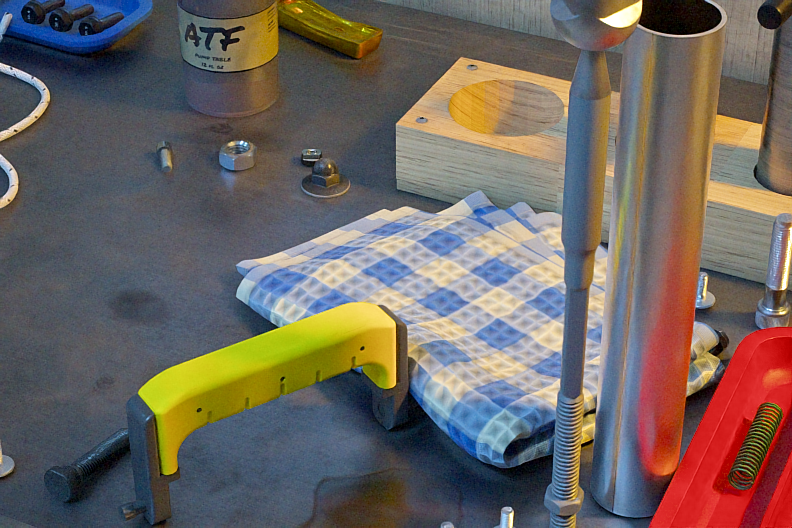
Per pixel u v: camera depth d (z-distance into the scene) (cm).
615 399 83.5
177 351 97.7
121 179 112.0
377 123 117.4
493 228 103.1
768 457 90.2
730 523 86.3
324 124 117.3
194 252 105.4
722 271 103.4
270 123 117.5
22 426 92.7
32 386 95.3
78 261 104.7
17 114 118.6
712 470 88.5
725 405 90.3
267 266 101.2
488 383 90.1
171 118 118.1
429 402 89.9
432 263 100.0
